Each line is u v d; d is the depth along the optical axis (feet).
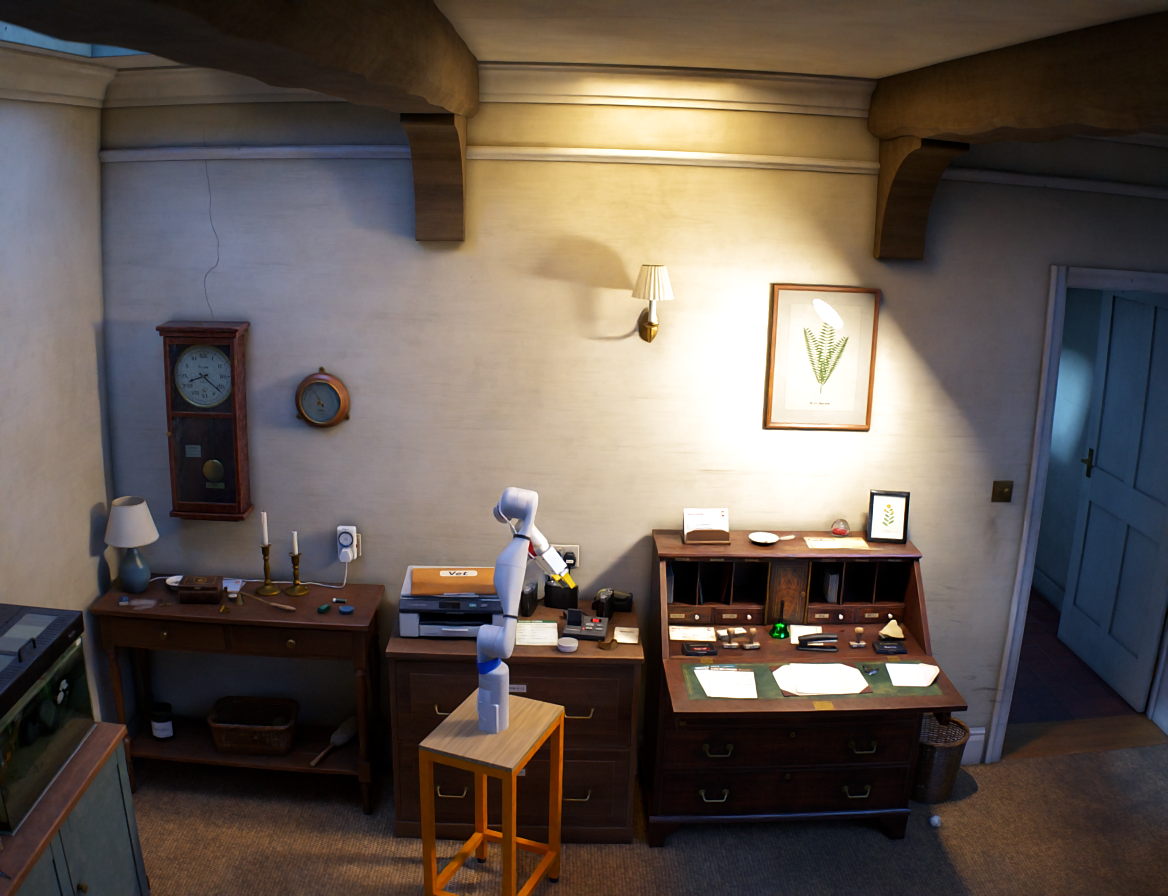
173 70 11.510
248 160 12.094
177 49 3.817
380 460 12.838
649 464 12.889
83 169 11.578
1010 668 13.491
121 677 12.959
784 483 12.960
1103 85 6.409
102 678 12.334
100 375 12.384
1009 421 12.844
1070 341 19.067
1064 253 12.425
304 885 11.013
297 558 12.603
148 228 12.230
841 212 12.307
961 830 12.209
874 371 12.621
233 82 11.769
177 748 12.542
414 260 12.362
